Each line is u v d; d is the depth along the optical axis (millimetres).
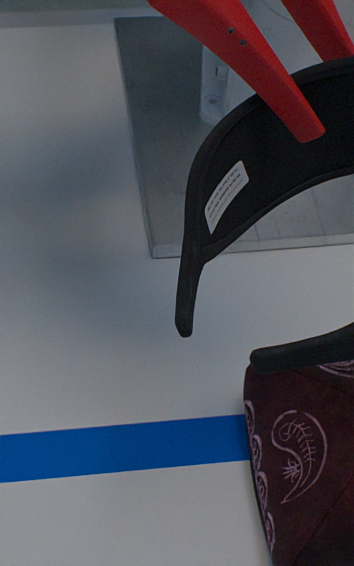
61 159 843
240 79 807
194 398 693
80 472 650
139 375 703
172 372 706
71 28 964
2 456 655
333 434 577
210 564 614
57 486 643
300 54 756
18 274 758
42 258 770
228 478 654
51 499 637
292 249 790
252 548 623
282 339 731
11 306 737
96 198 815
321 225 787
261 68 399
